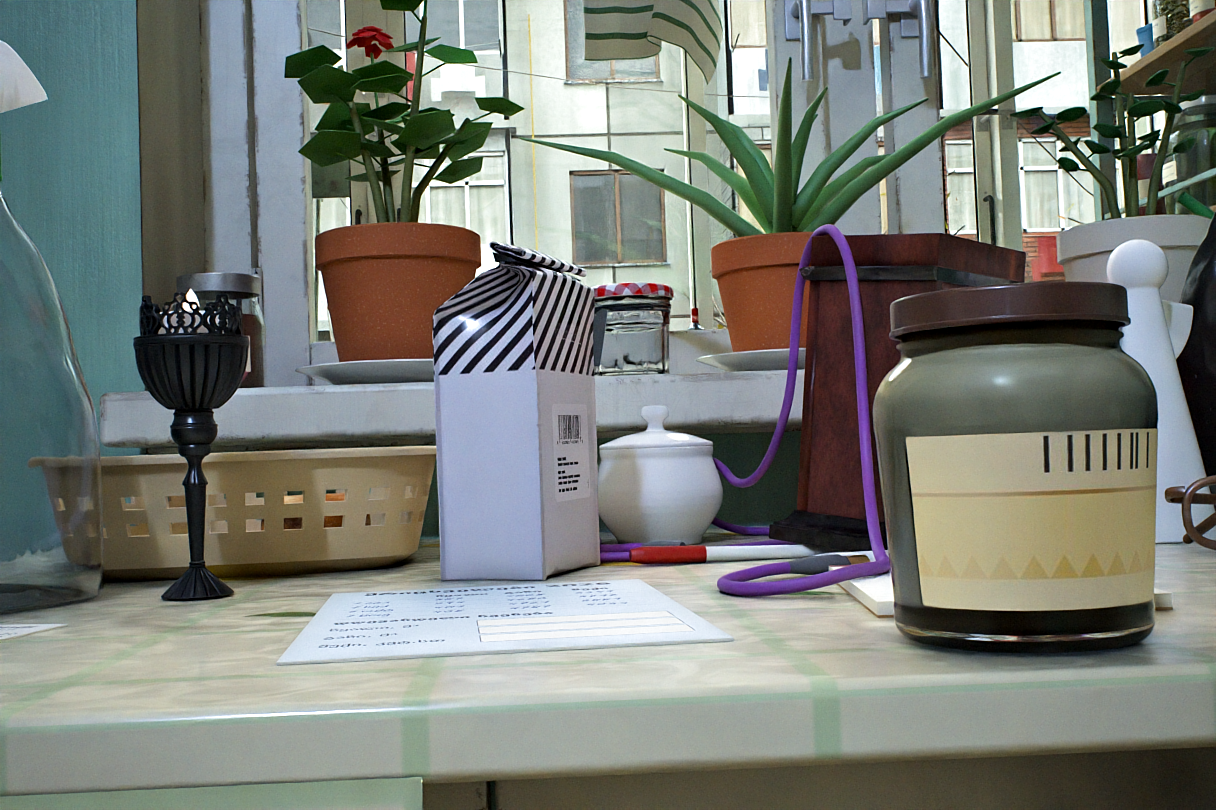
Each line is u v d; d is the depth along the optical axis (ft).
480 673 1.260
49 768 1.117
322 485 2.431
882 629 1.459
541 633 1.498
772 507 3.496
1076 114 3.640
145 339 2.037
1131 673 1.166
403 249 3.315
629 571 2.274
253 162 4.200
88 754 1.119
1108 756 1.323
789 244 3.383
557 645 1.399
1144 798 1.322
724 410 3.175
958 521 1.260
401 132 3.355
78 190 3.451
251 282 3.564
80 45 3.467
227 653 1.456
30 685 1.285
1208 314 2.793
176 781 1.121
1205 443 2.836
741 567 2.274
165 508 2.391
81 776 1.118
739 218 3.562
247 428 3.123
